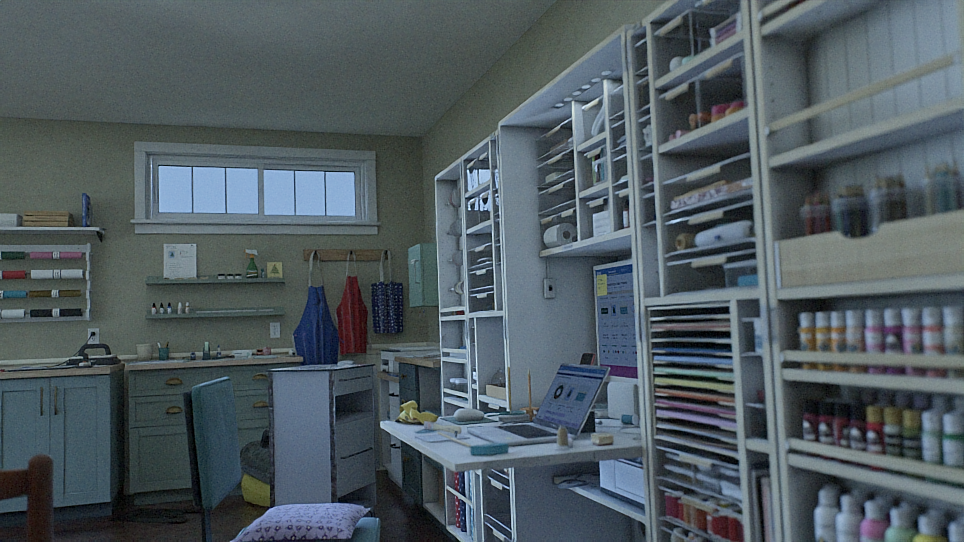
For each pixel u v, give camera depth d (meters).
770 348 1.410
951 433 1.074
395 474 4.832
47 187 5.091
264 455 4.601
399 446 4.695
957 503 1.166
